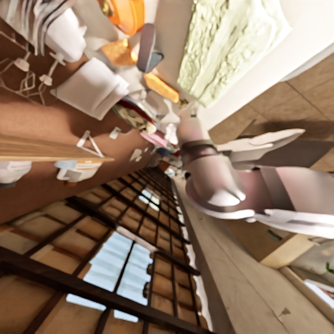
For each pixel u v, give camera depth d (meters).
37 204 0.595
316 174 0.054
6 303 0.440
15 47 0.222
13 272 0.485
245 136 1.048
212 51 0.140
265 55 0.134
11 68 0.235
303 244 2.151
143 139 1.392
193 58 0.160
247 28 0.107
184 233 2.268
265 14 0.097
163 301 0.887
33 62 0.254
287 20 0.103
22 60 0.208
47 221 0.753
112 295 0.627
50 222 0.760
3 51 0.215
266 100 0.830
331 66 0.517
